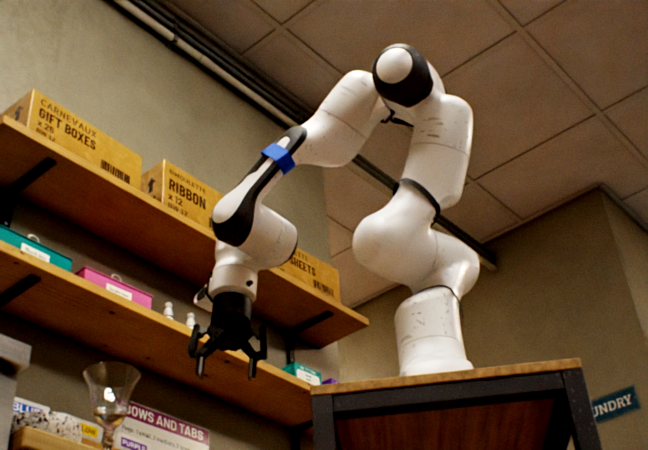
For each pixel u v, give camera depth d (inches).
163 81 115.59
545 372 50.65
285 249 69.28
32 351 82.40
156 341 87.65
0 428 49.74
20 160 84.60
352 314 111.21
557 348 153.57
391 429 55.55
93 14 110.36
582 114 146.21
